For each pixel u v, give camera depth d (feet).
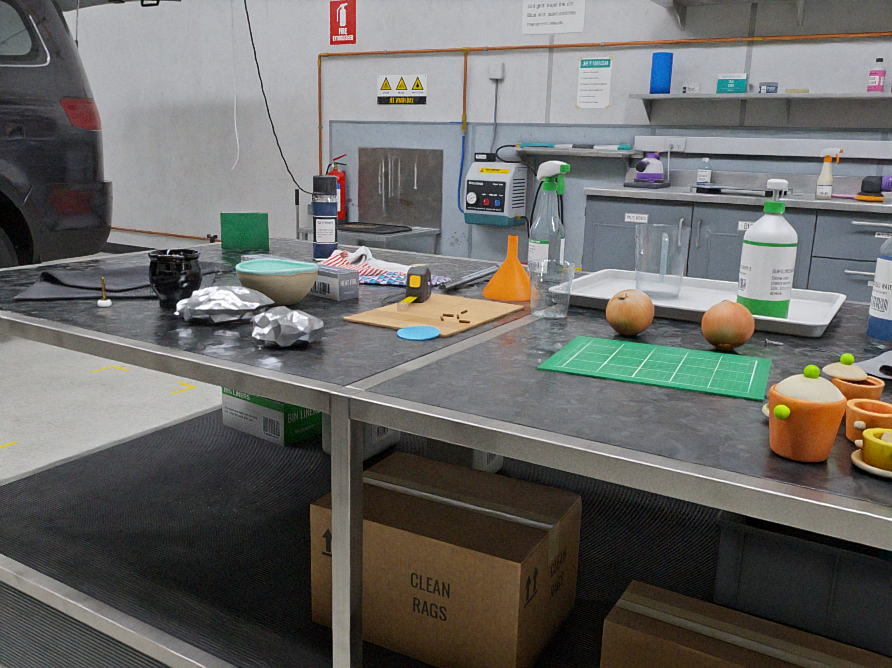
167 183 23.226
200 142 22.243
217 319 4.373
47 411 10.886
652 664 3.778
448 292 5.556
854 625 4.434
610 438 2.877
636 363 3.850
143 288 5.327
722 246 13.458
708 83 15.136
